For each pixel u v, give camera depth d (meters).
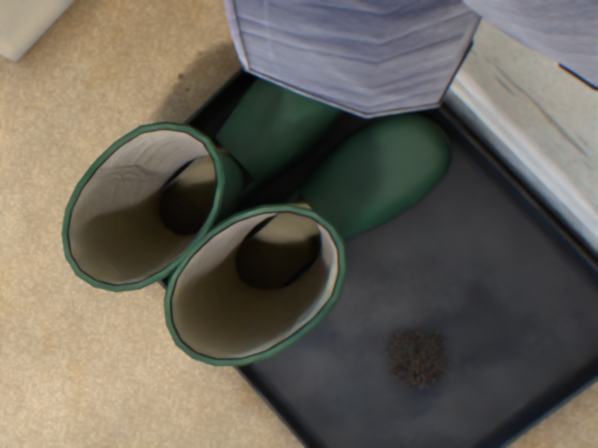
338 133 1.021
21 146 1.140
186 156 0.930
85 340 1.137
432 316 1.008
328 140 1.024
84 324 1.136
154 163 0.869
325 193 0.959
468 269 0.993
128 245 0.854
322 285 0.779
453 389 1.008
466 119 0.963
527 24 0.212
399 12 0.260
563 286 0.967
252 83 1.030
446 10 0.266
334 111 0.980
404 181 0.957
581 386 0.948
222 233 0.760
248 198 1.031
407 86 0.335
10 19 1.005
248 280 1.034
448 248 0.997
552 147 0.843
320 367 1.049
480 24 0.744
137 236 0.891
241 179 0.965
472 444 1.006
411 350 1.018
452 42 0.294
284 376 1.062
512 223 0.976
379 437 1.036
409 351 1.019
